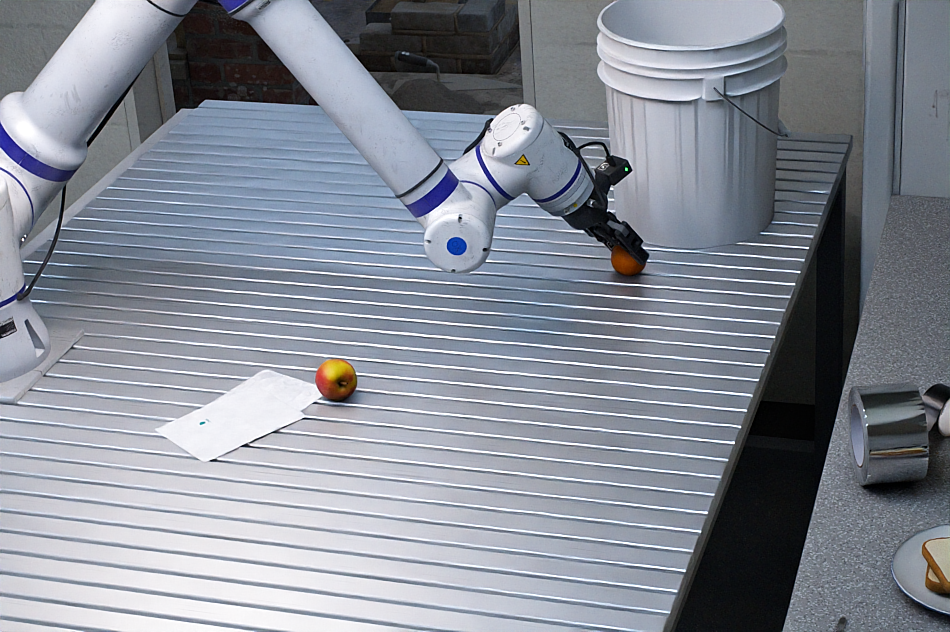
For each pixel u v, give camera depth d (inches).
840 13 159.25
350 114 116.88
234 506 109.10
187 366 123.57
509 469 110.62
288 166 150.32
